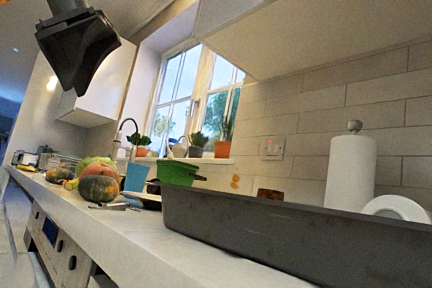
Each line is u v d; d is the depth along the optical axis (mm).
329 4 587
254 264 207
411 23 598
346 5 581
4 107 7592
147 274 183
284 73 930
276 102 928
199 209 261
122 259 216
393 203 394
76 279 336
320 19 638
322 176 734
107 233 252
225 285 144
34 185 684
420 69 617
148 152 1743
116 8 2248
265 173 887
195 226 264
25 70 4186
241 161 984
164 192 306
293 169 810
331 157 586
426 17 574
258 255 209
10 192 1405
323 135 762
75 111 2116
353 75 738
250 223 216
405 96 627
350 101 726
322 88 803
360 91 712
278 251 196
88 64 422
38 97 2509
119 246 226
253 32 735
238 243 224
